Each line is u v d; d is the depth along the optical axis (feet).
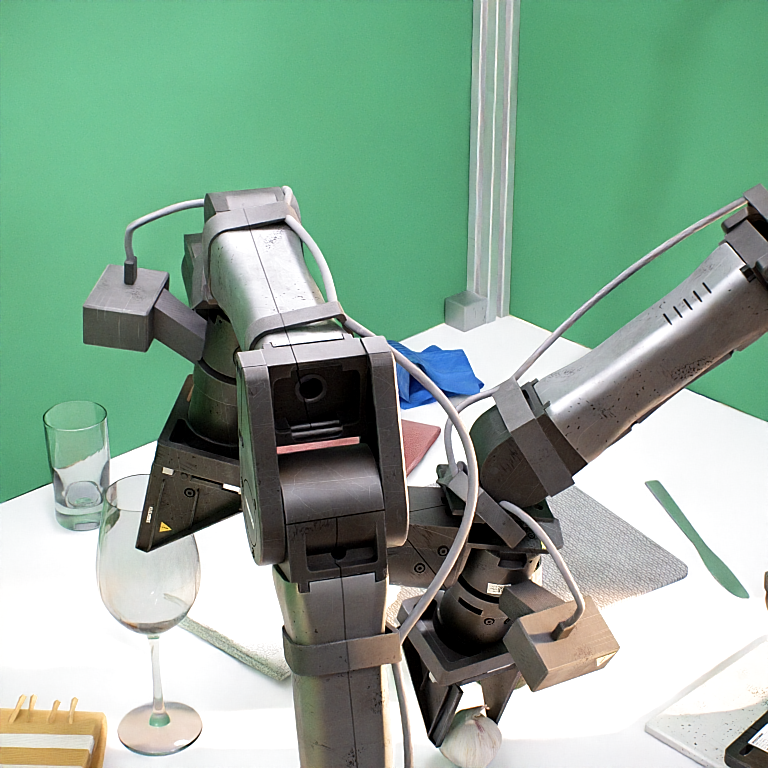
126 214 5.438
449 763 4.302
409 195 6.350
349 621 3.063
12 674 4.645
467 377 6.201
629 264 6.237
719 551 5.211
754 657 4.661
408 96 6.164
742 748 4.257
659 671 4.654
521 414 3.769
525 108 6.382
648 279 6.190
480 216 6.605
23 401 5.404
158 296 3.783
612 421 3.752
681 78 5.778
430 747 4.360
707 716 4.425
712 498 5.502
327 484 3.013
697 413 6.044
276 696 4.555
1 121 4.991
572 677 3.816
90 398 5.595
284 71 5.702
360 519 3.023
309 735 3.106
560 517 5.373
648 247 6.140
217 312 3.780
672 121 5.868
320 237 6.094
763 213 3.706
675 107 5.838
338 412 3.127
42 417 5.480
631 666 4.675
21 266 5.219
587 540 5.248
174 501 3.930
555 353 6.497
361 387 3.056
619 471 5.664
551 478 3.816
